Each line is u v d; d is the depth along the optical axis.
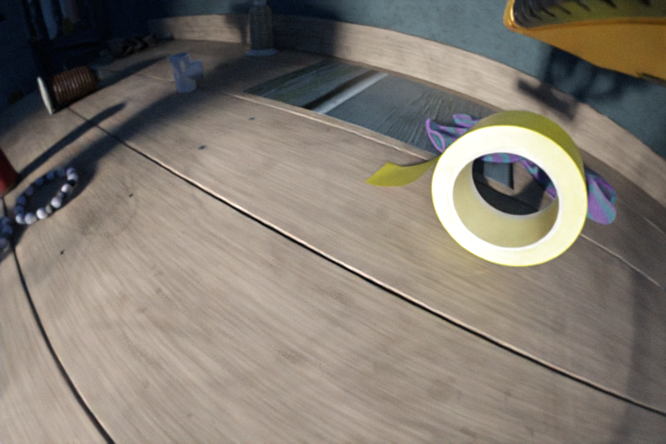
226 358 0.107
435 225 0.175
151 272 0.131
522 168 0.246
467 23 0.328
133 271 0.130
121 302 0.116
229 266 0.140
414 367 0.111
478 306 0.135
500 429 0.089
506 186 0.218
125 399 0.085
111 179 0.182
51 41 1.248
